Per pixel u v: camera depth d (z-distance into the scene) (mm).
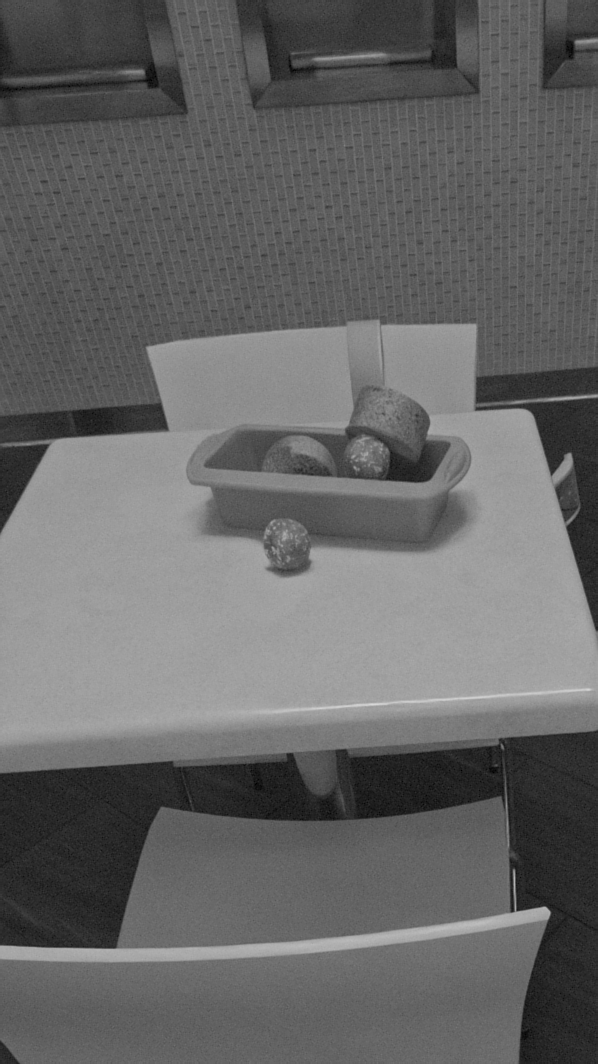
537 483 951
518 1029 720
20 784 1852
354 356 939
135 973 547
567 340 2911
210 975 552
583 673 729
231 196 2547
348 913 988
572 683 721
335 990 591
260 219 2592
